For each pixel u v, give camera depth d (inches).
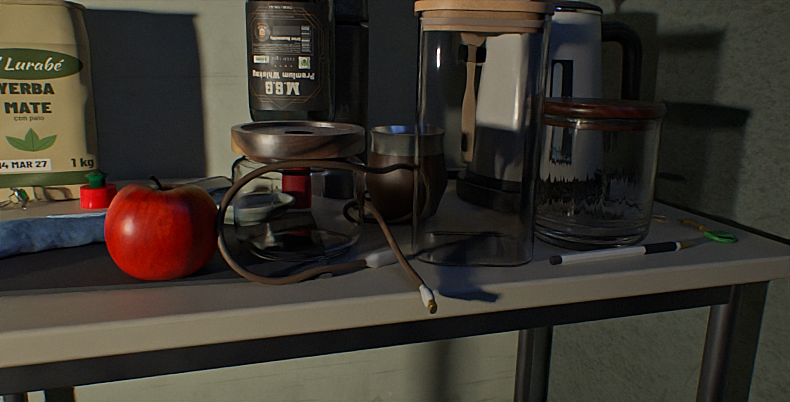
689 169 27.48
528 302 17.43
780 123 22.98
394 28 32.16
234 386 33.95
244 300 15.37
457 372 38.50
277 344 16.96
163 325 14.25
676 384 28.89
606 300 20.34
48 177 24.52
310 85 23.44
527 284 17.29
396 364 36.95
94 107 26.54
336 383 35.94
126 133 29.21
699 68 26.65
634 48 27.50
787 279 23.00
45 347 13.53
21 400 28.66
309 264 17.67
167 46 28.90
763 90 23.62
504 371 39.66
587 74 24.65
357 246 20.06
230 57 29.91
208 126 30.32
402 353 36.90
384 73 32.55
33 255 17.75
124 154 29.39
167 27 28.71
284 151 16.60
